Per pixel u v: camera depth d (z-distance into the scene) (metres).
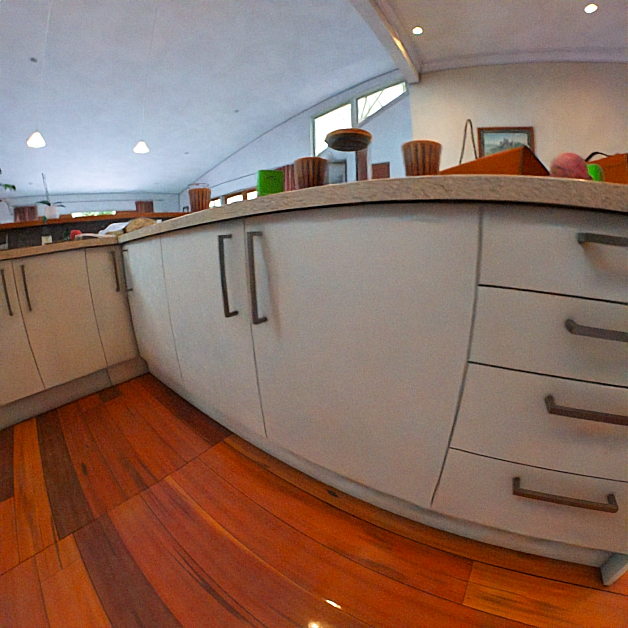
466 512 0.507
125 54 1.973
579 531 0.355
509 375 0.411
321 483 0.830
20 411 0.865
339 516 0.697
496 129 2.333
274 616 0.396
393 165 4.009
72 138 2.990
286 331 0.672
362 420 0.609
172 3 1.565
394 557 0.551
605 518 0.321
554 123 1.979
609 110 1.590
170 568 0.471
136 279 1.213
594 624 0.251
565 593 0.339
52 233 1.281
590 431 0.336
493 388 0.431
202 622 0.356
